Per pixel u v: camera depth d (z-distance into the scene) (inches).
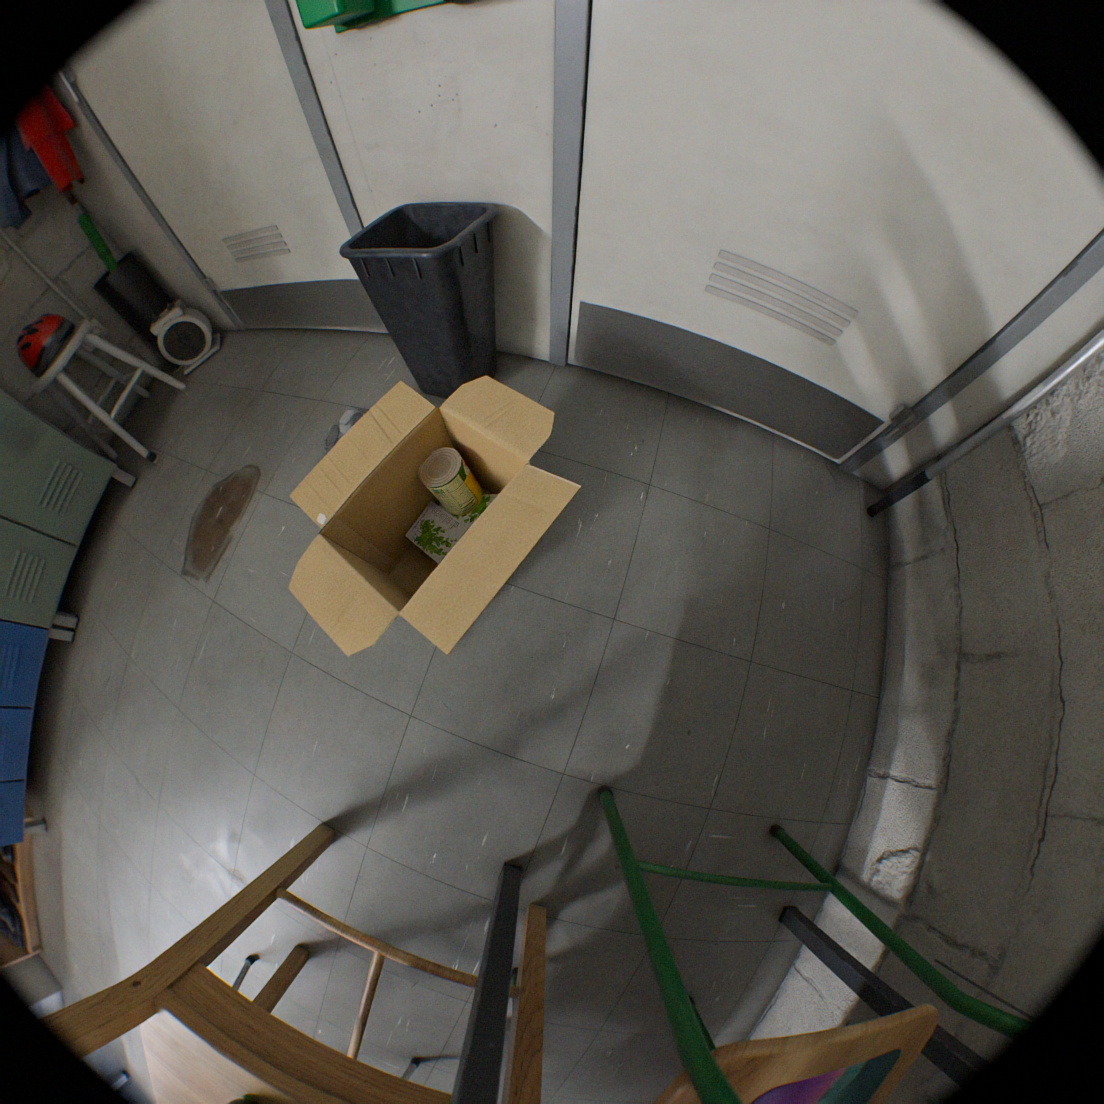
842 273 14.03
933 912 8.11
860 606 24.76
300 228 21.55
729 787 20.95
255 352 35.70
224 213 19.00
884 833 15.39
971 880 7.16
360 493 18.15
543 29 6.88
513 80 9.91
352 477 17.77
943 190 6.14
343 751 22.00
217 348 36.31
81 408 26.08
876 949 9.80
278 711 22.71
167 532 27.70
